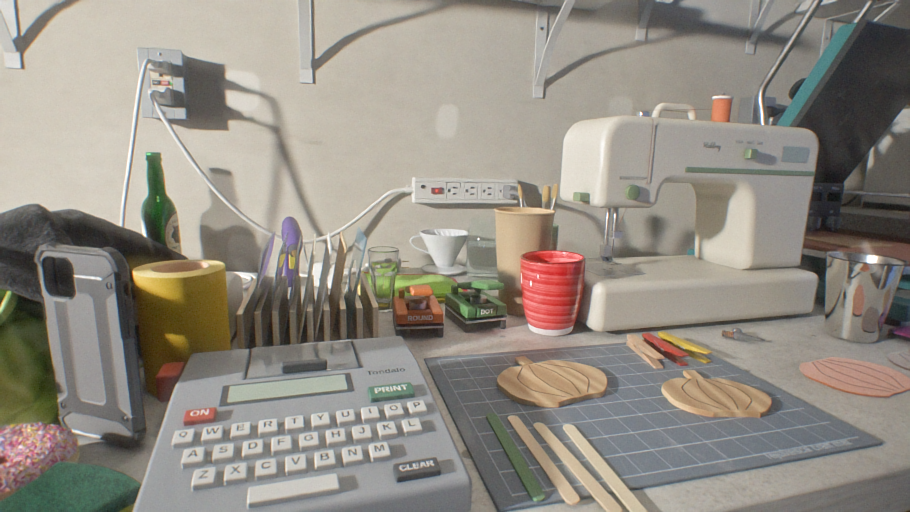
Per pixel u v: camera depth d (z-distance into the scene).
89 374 0.358
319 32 0.910
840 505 0.349
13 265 0.365
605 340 0.621
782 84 1.209
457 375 0.502
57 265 0.399
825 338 0.645
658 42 1.096
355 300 0.570
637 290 0.628
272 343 0.550
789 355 0.583
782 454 0.373
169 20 0.842
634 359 0.554
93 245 0.470
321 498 0.273
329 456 0.298
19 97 0.806
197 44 0.861
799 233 0.732
